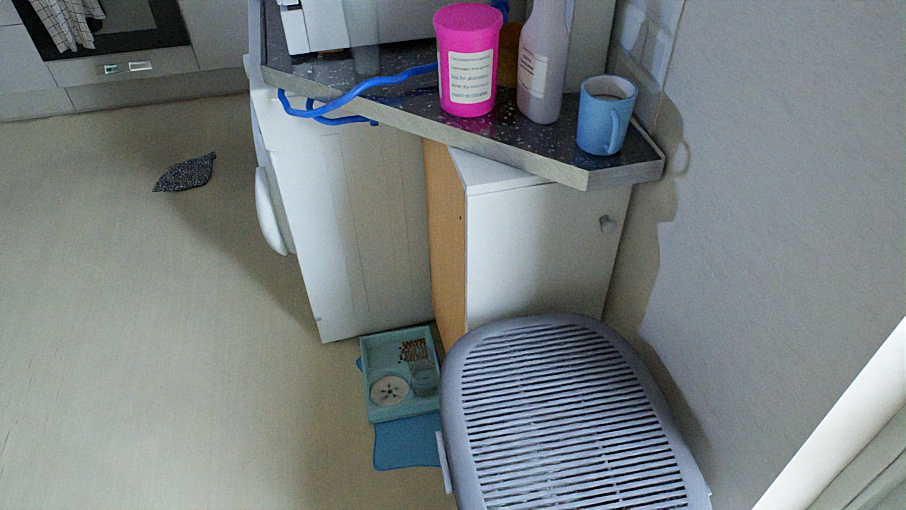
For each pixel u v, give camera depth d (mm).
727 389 856
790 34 629
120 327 1852
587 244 1080
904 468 736
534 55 898
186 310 1897
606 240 1084
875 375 628
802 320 684
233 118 2716
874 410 695
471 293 1098
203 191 2334
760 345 766
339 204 1436
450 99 972
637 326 1110
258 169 1436
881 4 522
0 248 2118
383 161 1386
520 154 928
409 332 1758
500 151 946
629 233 1076
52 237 2155
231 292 1950
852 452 779
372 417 1579
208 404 1651
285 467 1516
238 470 1513
